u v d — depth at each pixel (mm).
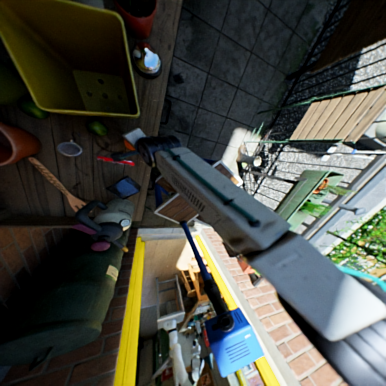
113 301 889
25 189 447
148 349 4098
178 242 2099
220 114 1257
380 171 2343
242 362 258
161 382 3444
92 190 509
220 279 1419
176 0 323
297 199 839
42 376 570
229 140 1421
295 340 888
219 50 1010
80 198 512
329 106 861
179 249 2203
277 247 128
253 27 994
